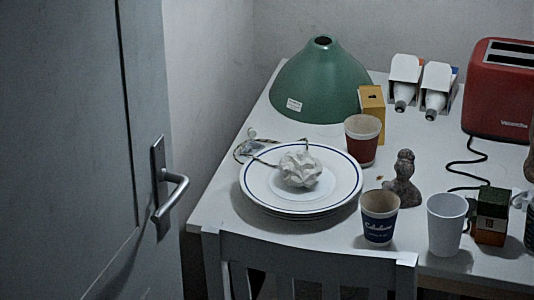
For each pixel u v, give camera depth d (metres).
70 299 2.092
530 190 2.754
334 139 2.955
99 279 2.171
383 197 2.642
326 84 2.999
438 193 2.596
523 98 2.856
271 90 3.099
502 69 2.844
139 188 2.249
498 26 3.055
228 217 2.722
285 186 2.754
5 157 1.810
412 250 2.623
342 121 3.009
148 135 2.248
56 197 1.976
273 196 2.726
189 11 2.770
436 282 2.651
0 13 1.723
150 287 2.394
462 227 2.574
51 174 1.946
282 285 2.439
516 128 2.902
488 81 2.862
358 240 2.652
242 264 2.431
